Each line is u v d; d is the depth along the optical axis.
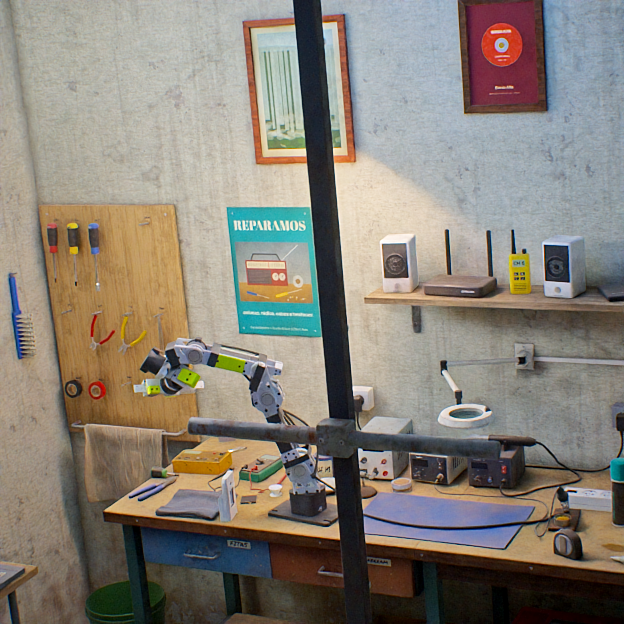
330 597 4.511
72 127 4.473
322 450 2.368
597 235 3.791
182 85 4.249
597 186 3.755
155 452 4.565
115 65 4.338
